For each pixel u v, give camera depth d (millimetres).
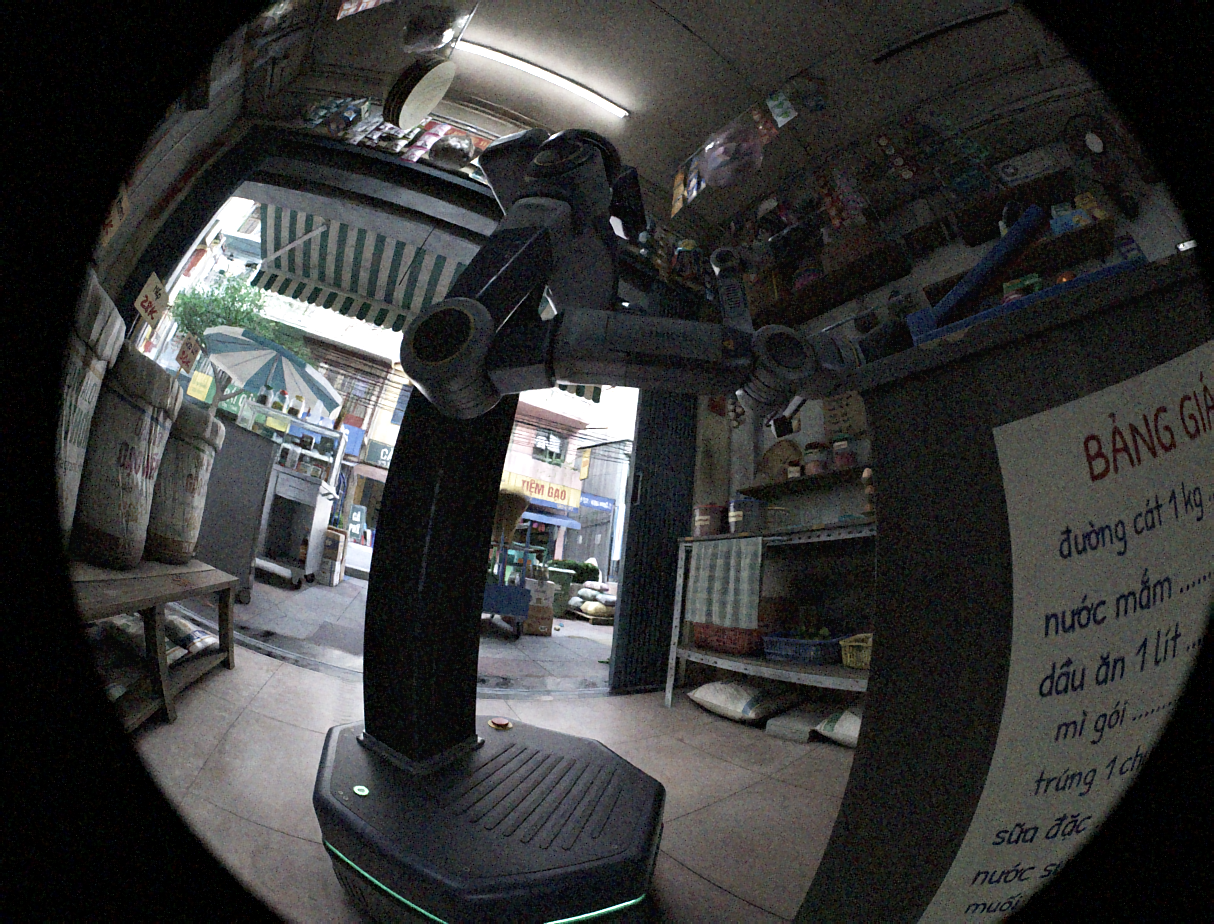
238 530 1026
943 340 224
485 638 2270
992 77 521
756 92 1315
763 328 322
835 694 1309
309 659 856
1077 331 121
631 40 1072
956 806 101
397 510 428
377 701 339
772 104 1160
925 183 1336
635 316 316
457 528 471
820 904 115
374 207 1411
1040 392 152
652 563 1881
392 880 112
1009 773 84
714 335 317
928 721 158
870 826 142
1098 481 104
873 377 276
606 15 909
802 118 1410
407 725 326
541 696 1340
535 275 371
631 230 735
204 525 843
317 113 760
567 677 1710
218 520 925
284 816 159
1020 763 82
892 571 227
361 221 1512
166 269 455
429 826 202
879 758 172
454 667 432
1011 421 171
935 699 162
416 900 103
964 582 178
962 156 1040
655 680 1730
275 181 958
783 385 312
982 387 194
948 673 163
